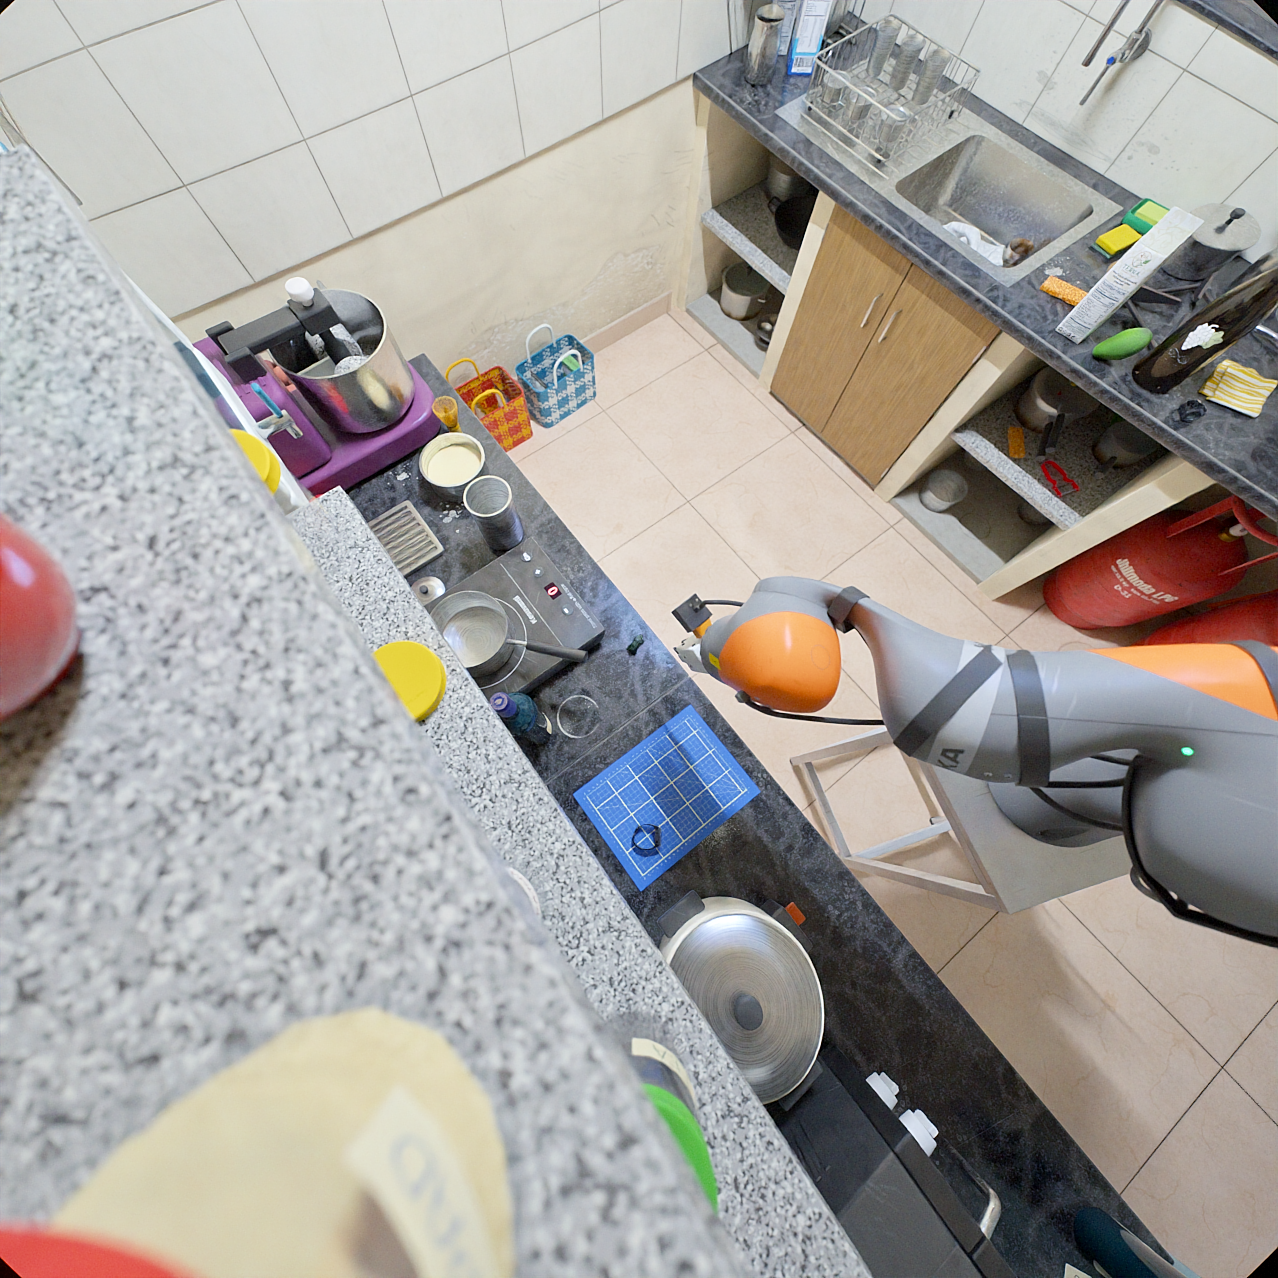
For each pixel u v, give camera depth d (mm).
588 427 2327
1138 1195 1500
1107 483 1735
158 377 288
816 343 1996
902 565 2113
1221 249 1372
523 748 1047
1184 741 421
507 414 2105
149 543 255
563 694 1083
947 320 1569
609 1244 174
